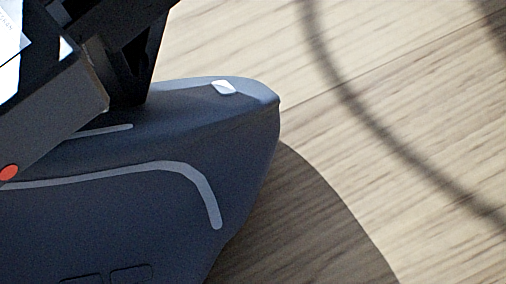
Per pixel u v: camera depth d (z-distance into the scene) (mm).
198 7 459
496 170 436
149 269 397
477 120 442
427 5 458
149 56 387
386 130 442
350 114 444
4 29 246
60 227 389
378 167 437
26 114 244
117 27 359
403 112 444
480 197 433
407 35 454
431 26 455
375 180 435
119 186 387
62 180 374
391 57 451
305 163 438
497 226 429
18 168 255
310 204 433
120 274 395
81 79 247
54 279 393
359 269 424
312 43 454
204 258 403
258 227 430
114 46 361
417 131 441
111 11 356
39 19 246
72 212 388
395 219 430
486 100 445
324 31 455
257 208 432
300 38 454
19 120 243
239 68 451
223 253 427
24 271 391
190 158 390
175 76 450
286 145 440
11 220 385
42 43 243
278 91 447
